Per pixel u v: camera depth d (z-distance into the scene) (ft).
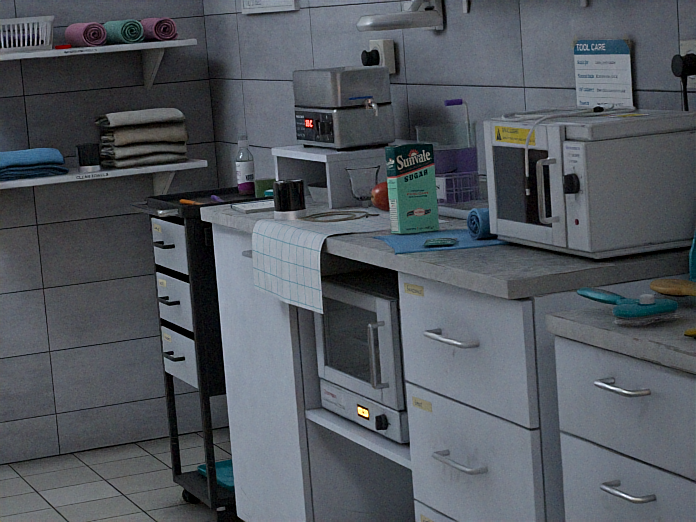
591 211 9.830
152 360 18.981
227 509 15.595
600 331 8.564
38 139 18.272
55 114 18.313
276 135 17.260
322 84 13.694
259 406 13.853
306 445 13.141
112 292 18.736
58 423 18.656
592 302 9.773
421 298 10.810
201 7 18.793
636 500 8.325
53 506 16.739
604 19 11.469
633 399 8.431
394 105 14.634
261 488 14.055
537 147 10.244
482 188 13.208
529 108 12.532
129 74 18.569
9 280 18.305
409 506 13.511
